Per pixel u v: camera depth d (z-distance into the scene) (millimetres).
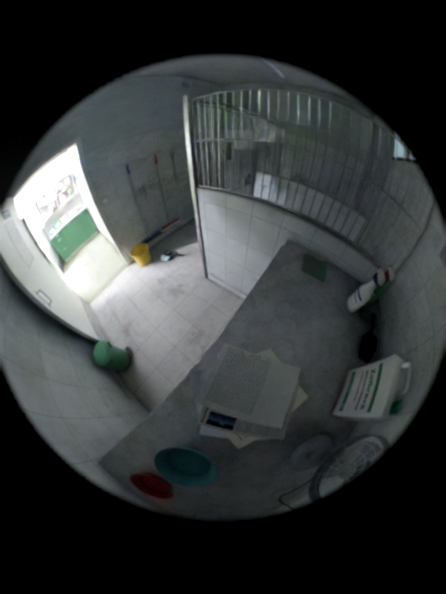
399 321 276
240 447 249
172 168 1653
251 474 169
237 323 495
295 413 302
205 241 1335
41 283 533
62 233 1833
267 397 345
